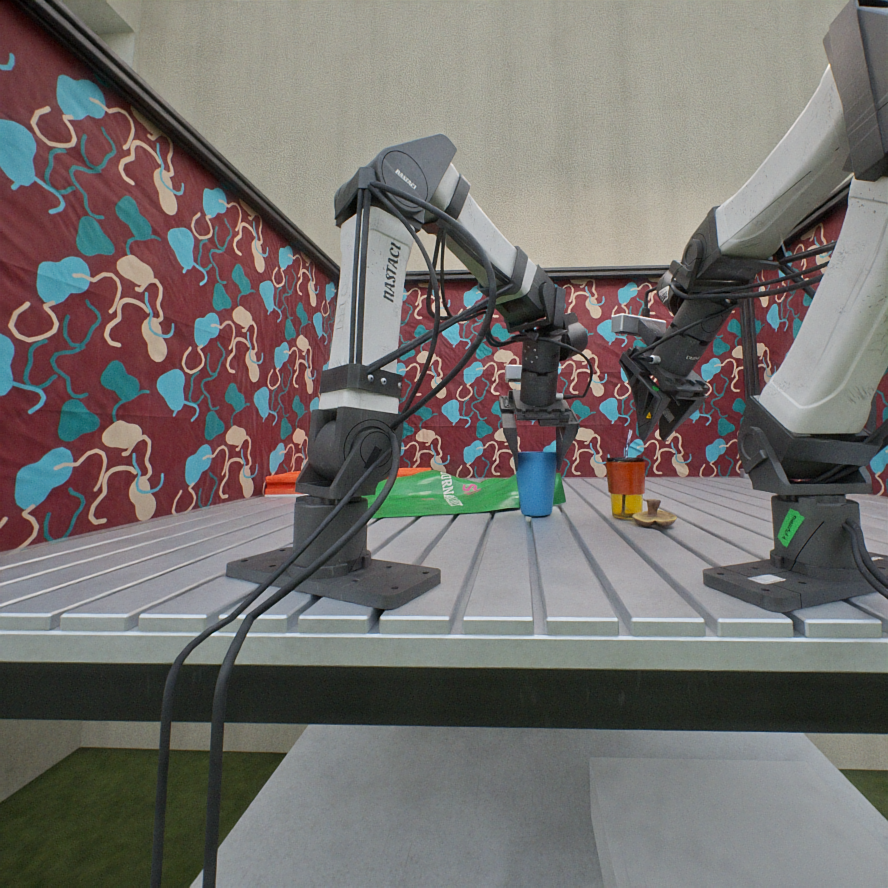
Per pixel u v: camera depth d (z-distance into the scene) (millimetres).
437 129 1506
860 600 318
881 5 284
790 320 1103
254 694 303
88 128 563
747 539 508
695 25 1496
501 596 332
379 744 1030
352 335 370
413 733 1068
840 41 286
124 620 302
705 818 704
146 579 384
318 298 1208
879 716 286
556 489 777
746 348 1263
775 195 381
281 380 1015
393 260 422
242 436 869
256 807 857
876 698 287
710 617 298
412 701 299
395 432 401
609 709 293
